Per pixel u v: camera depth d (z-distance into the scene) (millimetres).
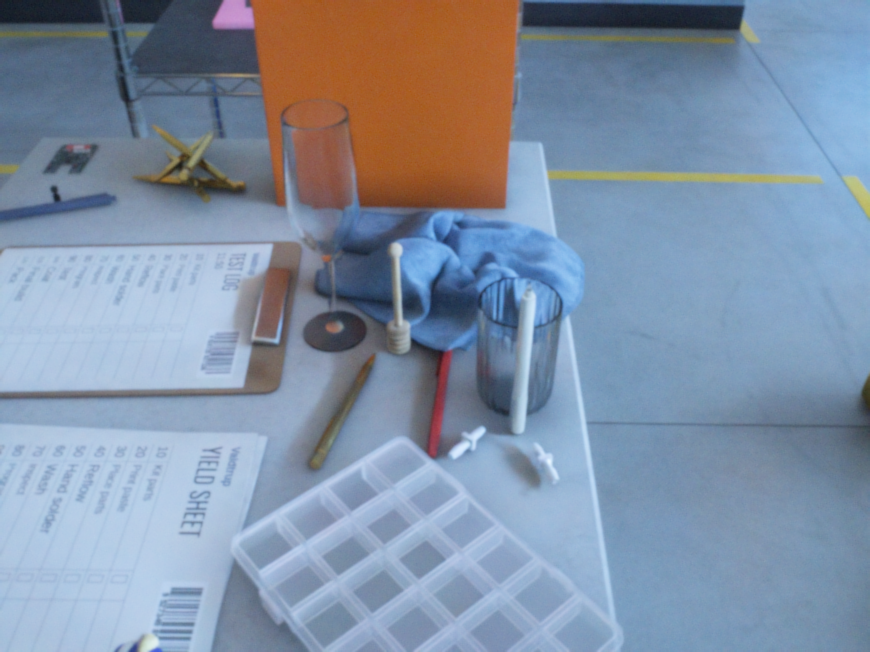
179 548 597
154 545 599
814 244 2262
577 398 722
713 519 1564
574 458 670
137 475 648
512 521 623
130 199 968
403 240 820
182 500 630
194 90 2994
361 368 739
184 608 561
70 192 980
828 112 2883
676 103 2926
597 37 3389
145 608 560
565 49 3293
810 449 1697
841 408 1786
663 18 3447
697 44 3345
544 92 2987
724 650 1362
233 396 722
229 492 636
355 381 725
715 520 1562
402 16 819
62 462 658
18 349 762
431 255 817
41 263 865
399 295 732
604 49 3296
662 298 2077
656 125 2795
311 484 649
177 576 580
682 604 1427
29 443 673
